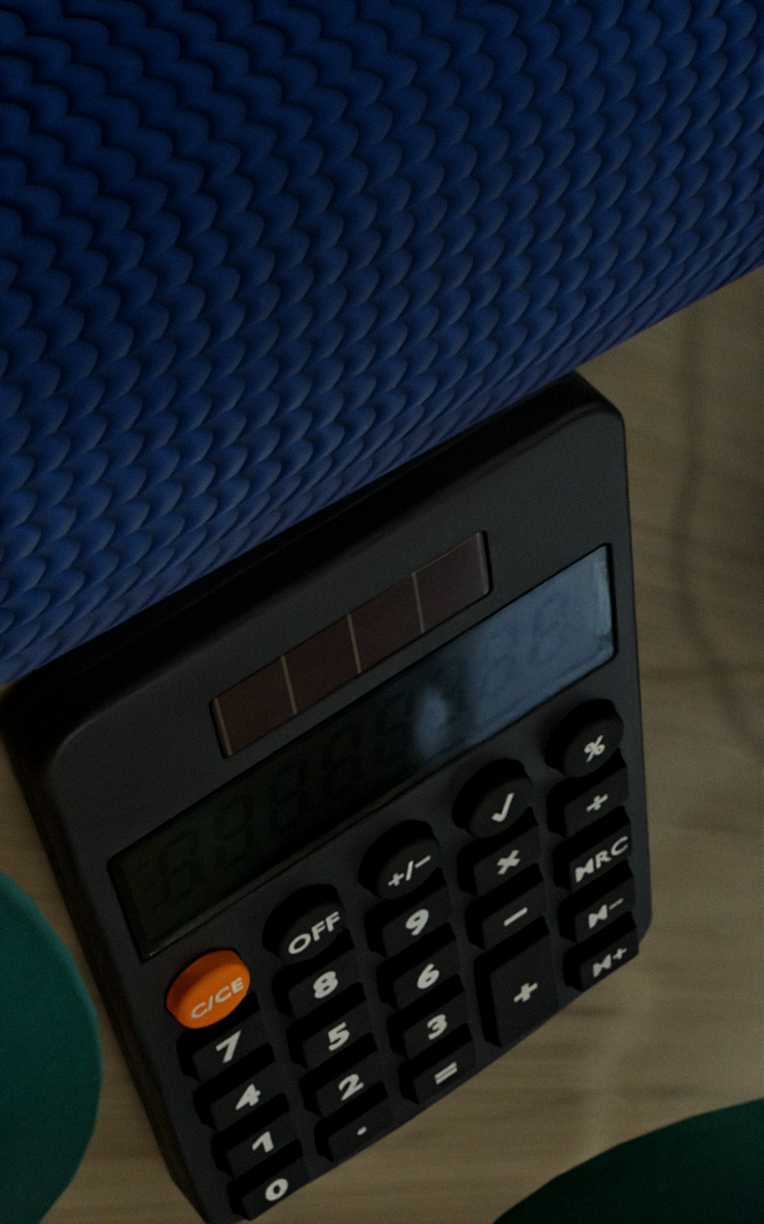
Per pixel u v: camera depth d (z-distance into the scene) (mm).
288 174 135
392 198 140
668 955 352
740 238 164
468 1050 312
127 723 236
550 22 139
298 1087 299
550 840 295
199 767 247
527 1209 100
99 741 235
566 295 156
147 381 139
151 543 150
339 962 281
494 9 137
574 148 146
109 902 253
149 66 129
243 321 140
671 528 283
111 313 134
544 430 244
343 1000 290
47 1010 89
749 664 313
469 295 150
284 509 157
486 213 146
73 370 135
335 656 248
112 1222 312
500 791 277
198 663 236
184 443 145
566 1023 348
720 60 148
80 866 246
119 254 132
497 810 279
